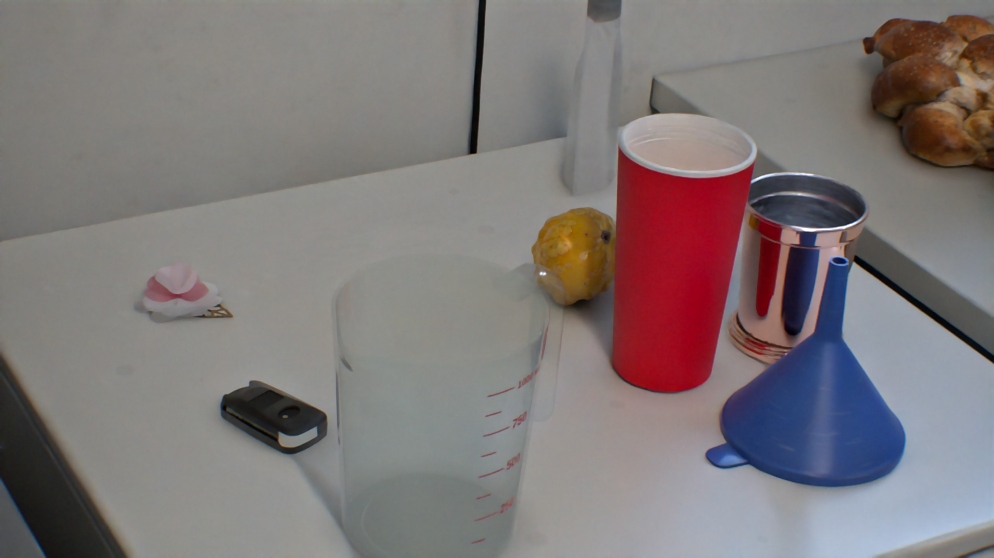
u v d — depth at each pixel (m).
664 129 1.322
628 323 1.322
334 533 1.184
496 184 1.585
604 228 1.392
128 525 1.179
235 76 1.588
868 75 1.814
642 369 1.330
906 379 1.371
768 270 1.351
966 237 1.555
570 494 1.232
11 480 1.377
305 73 1.618
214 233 1.489
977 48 1.698
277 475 1.231
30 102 1.514
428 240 1.499
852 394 1.264
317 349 1.358
